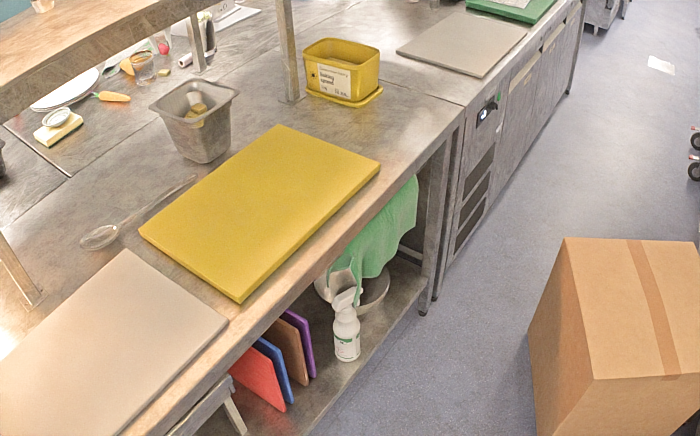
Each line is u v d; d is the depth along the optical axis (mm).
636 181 2457
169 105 1166
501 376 1708
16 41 819
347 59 1421
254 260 929
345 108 1339
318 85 1373
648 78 3349
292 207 1030
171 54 1679
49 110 1418
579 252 1435
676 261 1376
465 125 1461
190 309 863
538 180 2485
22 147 1314
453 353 1796
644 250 1421
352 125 1278
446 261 1867
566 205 2342
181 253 948
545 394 1504
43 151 1286
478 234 2229
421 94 1382
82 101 1483
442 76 1458
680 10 4742
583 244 1457
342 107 1344
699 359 1111
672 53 3748
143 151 1245
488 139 1729
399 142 1218
